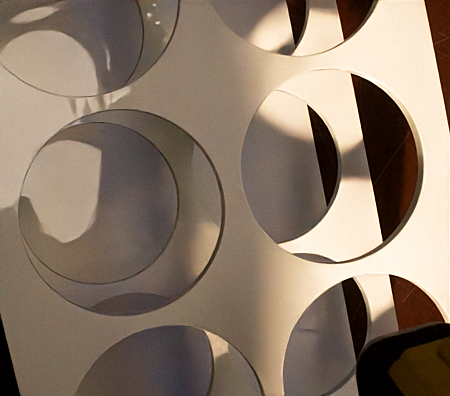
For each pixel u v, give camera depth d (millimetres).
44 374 166
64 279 212
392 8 180
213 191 260
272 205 264
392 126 279
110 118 214
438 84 183
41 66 246
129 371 255
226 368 223
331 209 228
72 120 165
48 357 166
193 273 220
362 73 179
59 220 249
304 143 266
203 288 172
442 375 91
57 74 247
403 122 280
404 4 181
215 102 172
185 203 219
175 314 171
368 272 181
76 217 250
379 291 232
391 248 182
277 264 176
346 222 229
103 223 252
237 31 260
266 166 263
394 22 180
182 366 259
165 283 218
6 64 244
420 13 182
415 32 181
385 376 96
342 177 229
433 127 183
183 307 172
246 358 175
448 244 185
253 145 262
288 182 265
